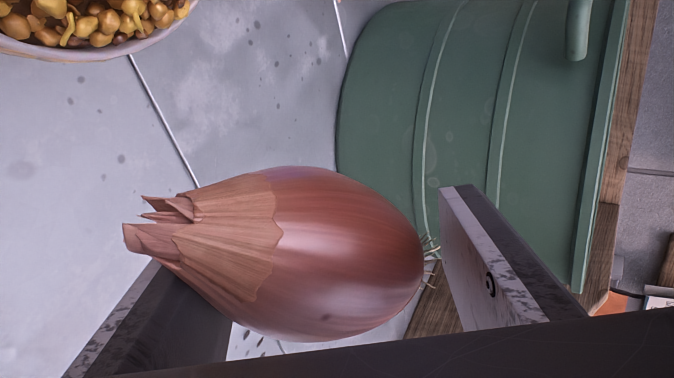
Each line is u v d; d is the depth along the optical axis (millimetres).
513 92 356
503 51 370
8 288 208
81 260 236
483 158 368
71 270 232
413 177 400
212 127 300
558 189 347
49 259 222
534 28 370
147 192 265
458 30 398
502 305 65
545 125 344
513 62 360
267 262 73
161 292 76
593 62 337
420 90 389
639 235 843
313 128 401
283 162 371
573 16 311
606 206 774
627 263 894
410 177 403
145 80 253
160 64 260
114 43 160
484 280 73
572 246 362
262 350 382
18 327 214
